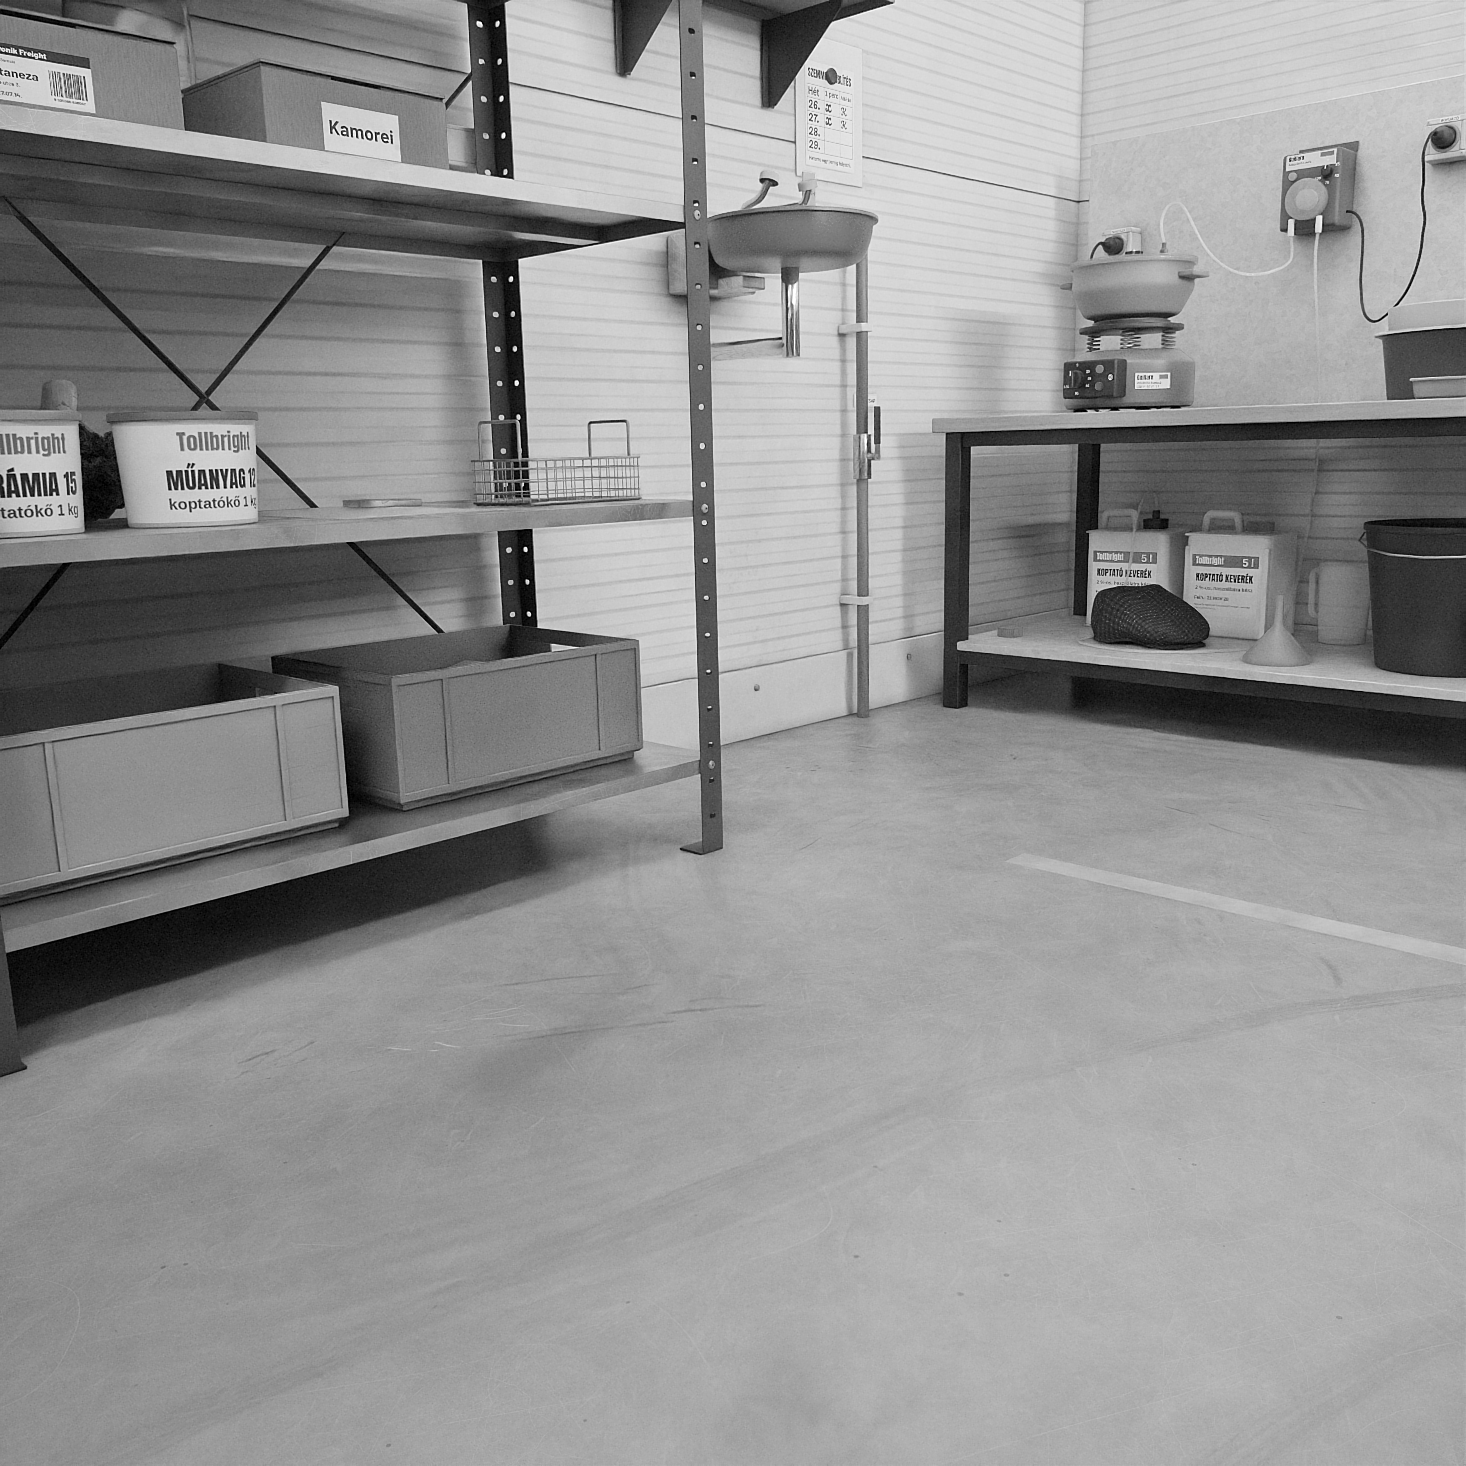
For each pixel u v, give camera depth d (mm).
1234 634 2881
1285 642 2536
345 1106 1219
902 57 2806
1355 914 1642
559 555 2332
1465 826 1996
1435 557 2309
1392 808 2101
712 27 2428
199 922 1714
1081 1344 874
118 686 1689
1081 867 1845
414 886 1836
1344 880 1768
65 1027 1404
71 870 1389
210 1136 1170
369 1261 983
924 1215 1024
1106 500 3420
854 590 2912
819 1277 951
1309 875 1791
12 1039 1296
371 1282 958
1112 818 2083
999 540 3282
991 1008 1396
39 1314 931
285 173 1509
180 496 1433
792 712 2799
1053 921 1643
